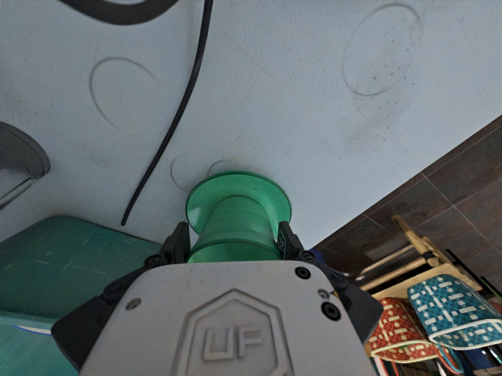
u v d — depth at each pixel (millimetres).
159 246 262
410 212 1275
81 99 154
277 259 157
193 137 176
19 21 125
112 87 150
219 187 197
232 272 93
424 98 160
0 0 119
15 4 121
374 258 1596
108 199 218
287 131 174
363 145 184
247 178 186
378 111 165
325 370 59
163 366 57
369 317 98
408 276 1658
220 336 67
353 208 235
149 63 141
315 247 1485
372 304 105
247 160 191
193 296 80
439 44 138
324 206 232
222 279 89
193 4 122
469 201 1227
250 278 90
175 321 70
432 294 968
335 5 124
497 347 1139
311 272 97
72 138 174
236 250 217
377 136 179
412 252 1556
